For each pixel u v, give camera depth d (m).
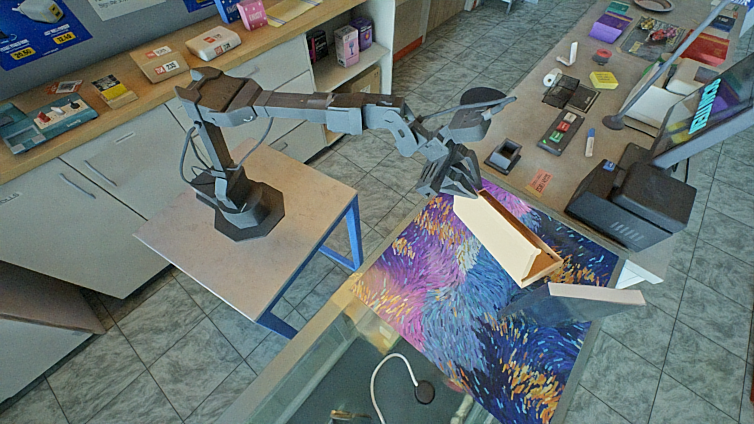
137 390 1.319
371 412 0.881
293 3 1.437
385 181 1.993
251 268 0.752
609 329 1.500
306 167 0.939
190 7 1.277
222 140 0.602
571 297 0.417
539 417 0.511
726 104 0.613
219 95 0.465
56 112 0.928
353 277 0.651
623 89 1.081
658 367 1.410
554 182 0.837
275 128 1.573
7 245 0.958
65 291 1.447
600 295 0.417
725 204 1.943
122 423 1.254
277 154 0.967
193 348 1.416
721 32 1.305
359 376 0.931
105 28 1.109
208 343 1.429
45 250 1.052
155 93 1.048
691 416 1.307
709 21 0.694
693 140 0.622
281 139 1.655
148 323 1.473
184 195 0.871
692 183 0.845
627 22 1.238
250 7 1.228
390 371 0.941
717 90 0.687
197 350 1.412
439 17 3.064
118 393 1.312
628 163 0.863
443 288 0.632
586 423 1.285
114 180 1.098
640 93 0.870
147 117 1.063
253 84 0.479
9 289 1.160
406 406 0.891
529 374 0.547
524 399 0.525
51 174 0.942
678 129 0.706
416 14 2.600
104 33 1.115
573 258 0.676
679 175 0.860
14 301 1.130
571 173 0.856
